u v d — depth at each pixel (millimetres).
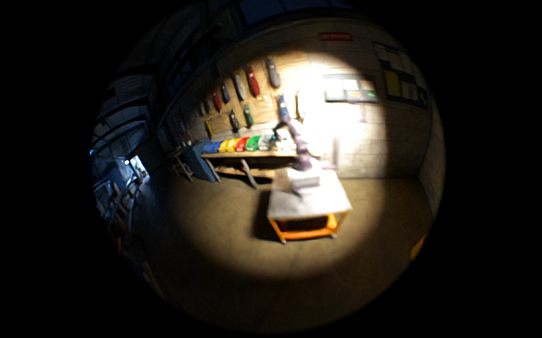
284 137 1527
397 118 638
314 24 468
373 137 958
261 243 1008
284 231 893
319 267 613
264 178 2026
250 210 1469
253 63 1036
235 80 1258
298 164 686
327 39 559
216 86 1405
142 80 1723
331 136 1234
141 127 6205
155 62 1521
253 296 452
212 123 1904
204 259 843
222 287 529
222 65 1176
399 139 732
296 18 444
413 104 357
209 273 674
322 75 871
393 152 865
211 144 1914
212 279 606
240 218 1377
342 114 1027
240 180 2159
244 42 861
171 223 1397
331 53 664
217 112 1707
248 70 1058
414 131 507
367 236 645
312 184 690
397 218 543
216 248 996
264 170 1710
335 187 701
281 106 1180
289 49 797
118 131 3152
